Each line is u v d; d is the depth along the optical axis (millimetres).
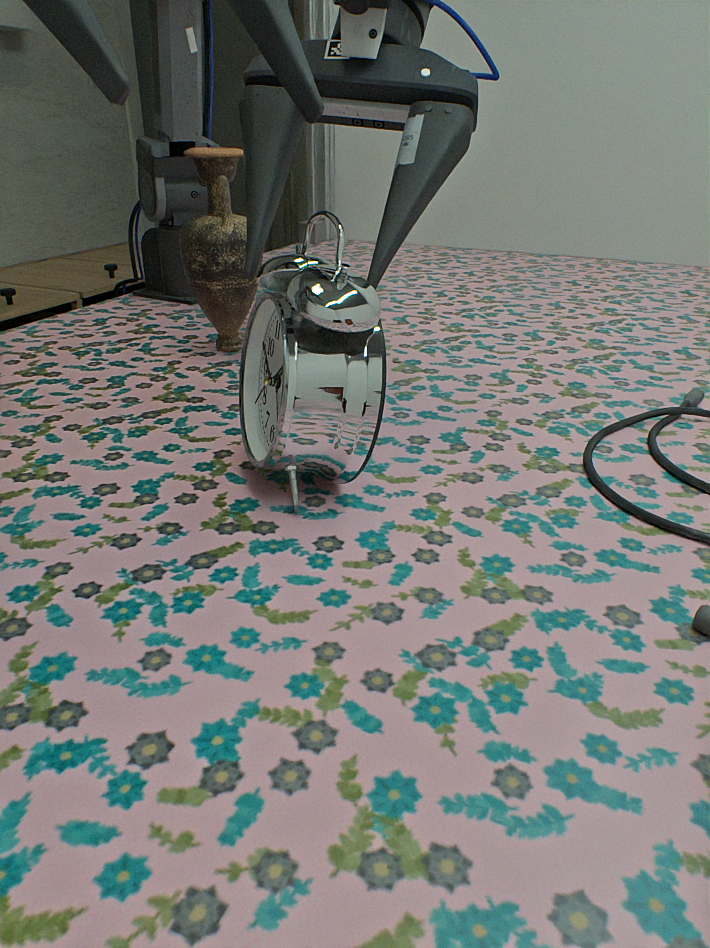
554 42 1075
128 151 2075
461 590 341
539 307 863
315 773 245
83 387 591
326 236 1311
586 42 1058
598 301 896
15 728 261
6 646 302
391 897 206
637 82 1054
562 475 453
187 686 281
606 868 215
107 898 205
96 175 1981
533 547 376
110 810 231
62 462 462
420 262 1129
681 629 316
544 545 378
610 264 1131
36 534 383
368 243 1298
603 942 195
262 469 456
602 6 1032
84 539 379
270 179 426
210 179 610
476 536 385
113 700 274
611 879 211
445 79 423
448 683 284
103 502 415
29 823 226
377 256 405
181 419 531
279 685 282
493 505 417
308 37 1176
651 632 314
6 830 224
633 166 1101
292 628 314
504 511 410
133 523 394
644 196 1112
